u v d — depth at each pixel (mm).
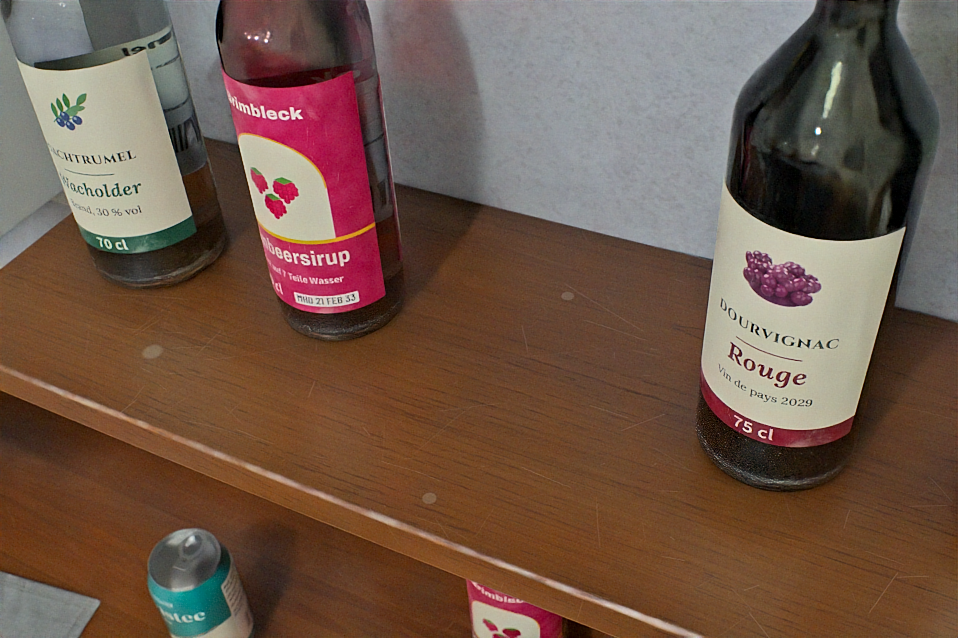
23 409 1049
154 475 973
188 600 745
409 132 636
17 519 940
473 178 636
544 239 611
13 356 557
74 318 579
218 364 544
